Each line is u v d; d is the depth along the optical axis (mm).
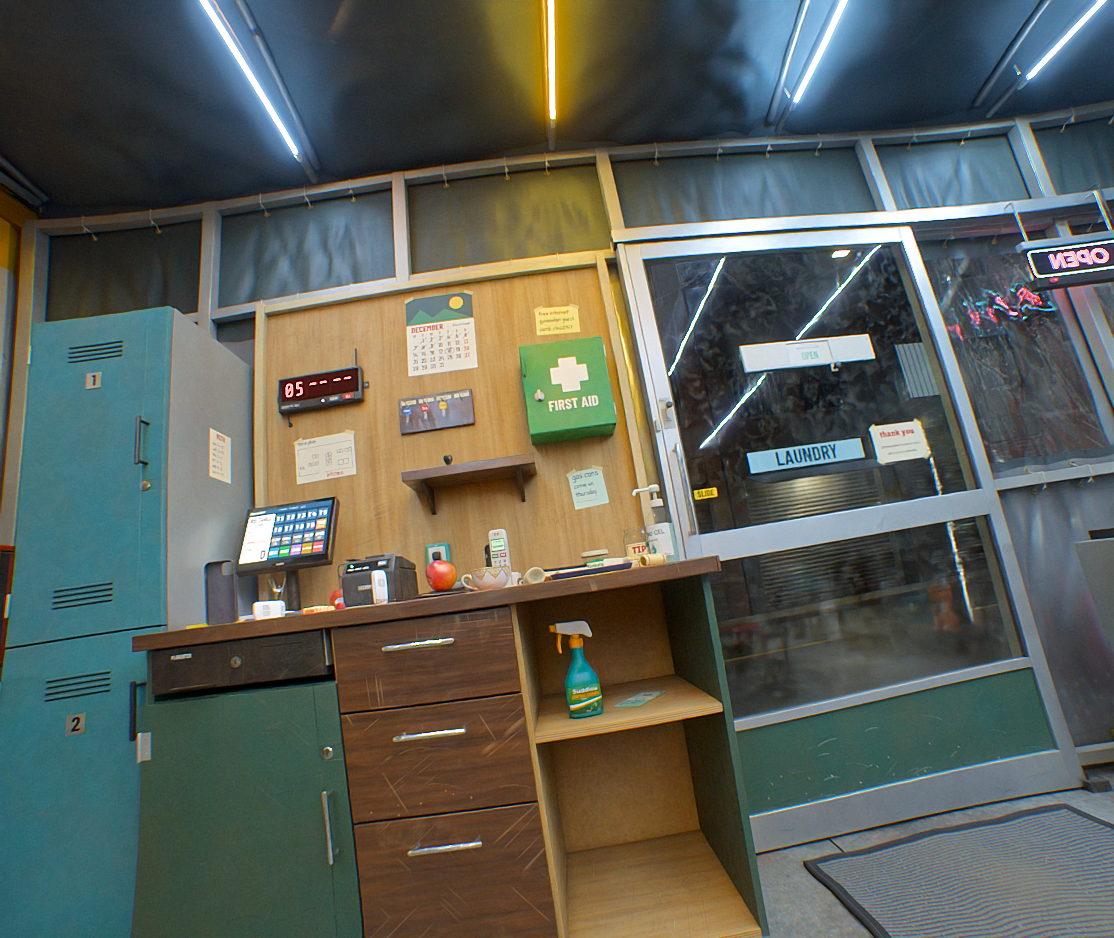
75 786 1118
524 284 1878
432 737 1045
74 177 1897
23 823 1102
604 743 1585
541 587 1133
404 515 1701
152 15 1515
